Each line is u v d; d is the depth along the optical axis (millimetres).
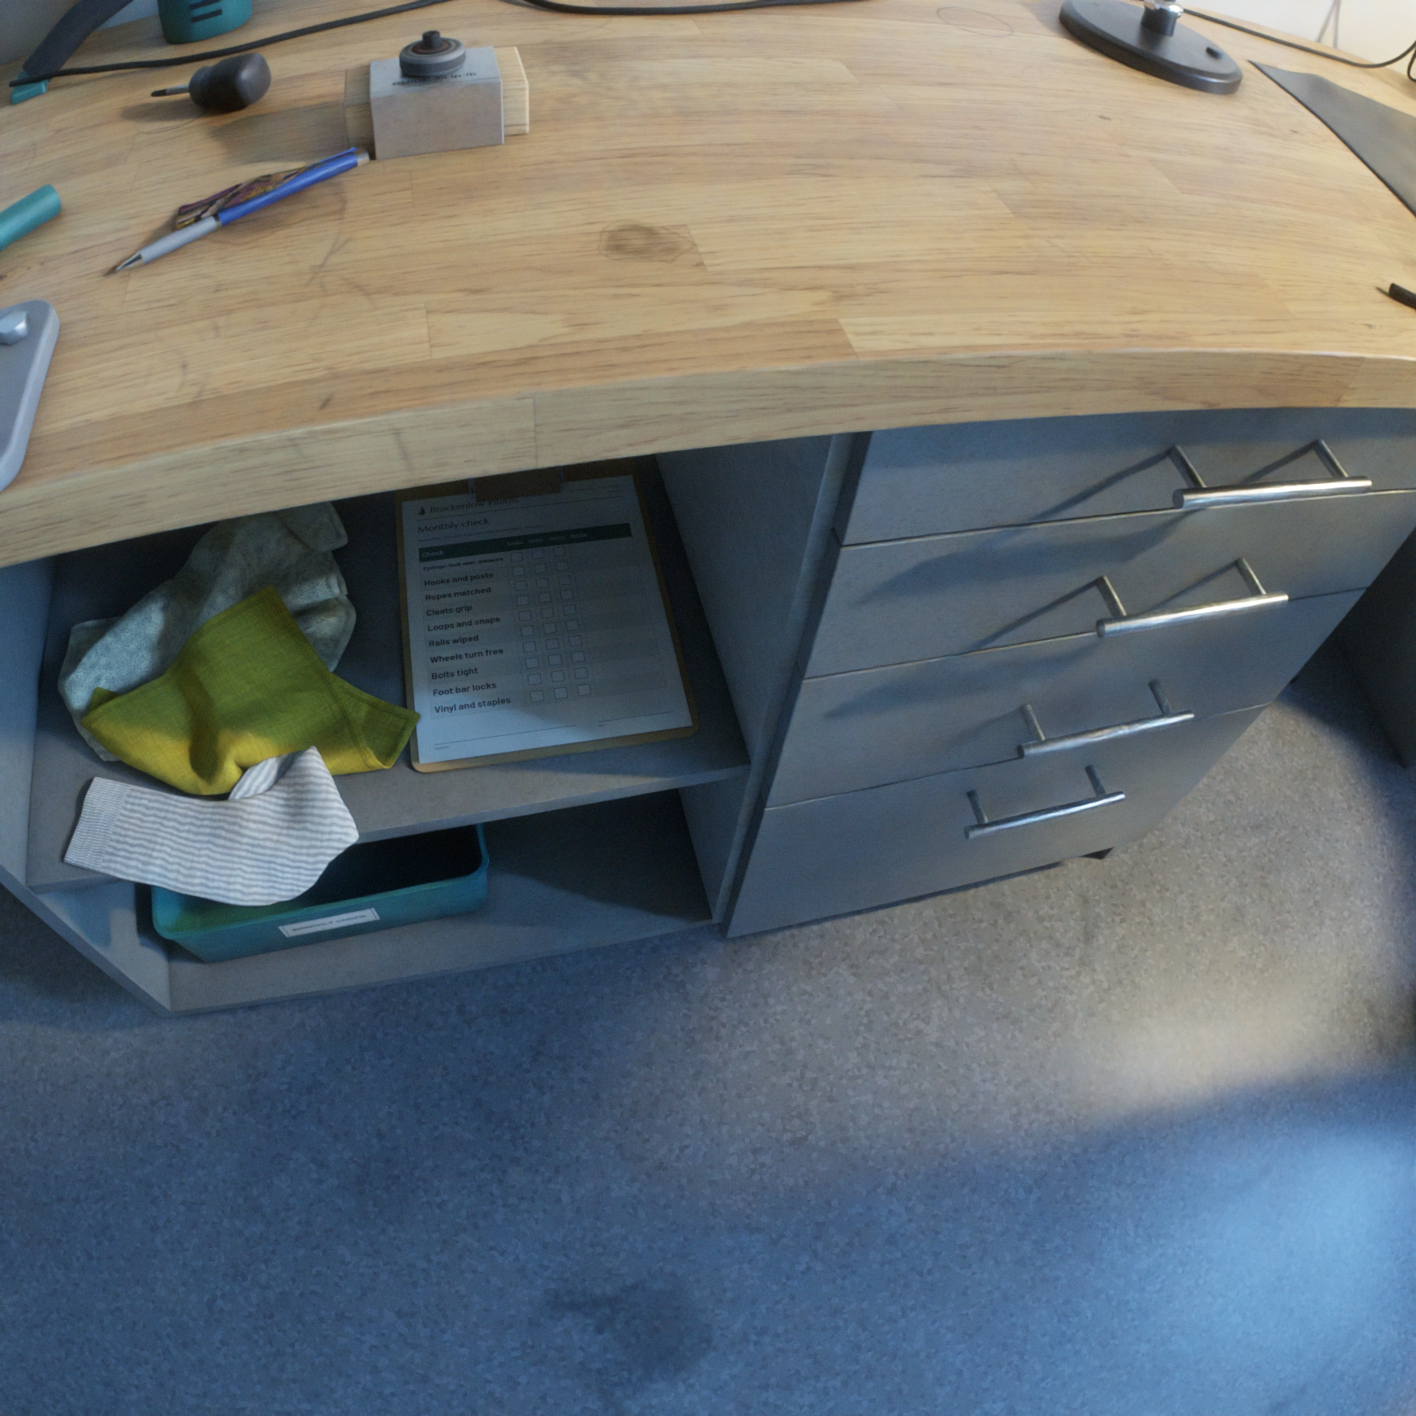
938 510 579
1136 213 541
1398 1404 912
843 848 983
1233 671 873
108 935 883
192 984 1029
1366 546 739
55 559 887
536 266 456
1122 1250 1054
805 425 462
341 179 494
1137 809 1123
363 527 933
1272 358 486
